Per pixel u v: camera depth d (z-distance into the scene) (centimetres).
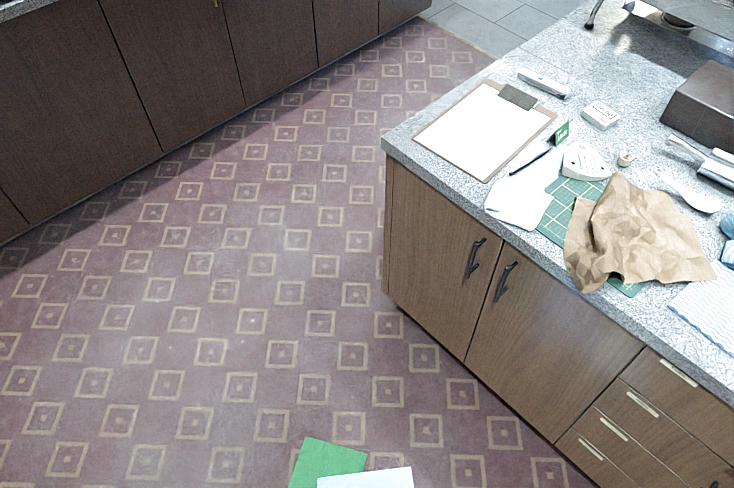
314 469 169.8
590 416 139.2
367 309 203.8
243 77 246.6
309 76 287.7
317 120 267.0
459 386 185.8
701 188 125.7
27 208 210.8
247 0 223.8
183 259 217.8
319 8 253.6
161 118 229.0
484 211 121.9
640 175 128.2
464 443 174.5
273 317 202.0
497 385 169.6
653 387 114.2
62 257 218.7
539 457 171.8
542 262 116.7
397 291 186.6
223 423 178.6
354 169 247.0
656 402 116.2
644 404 119.6
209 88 237.1
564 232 117.9
